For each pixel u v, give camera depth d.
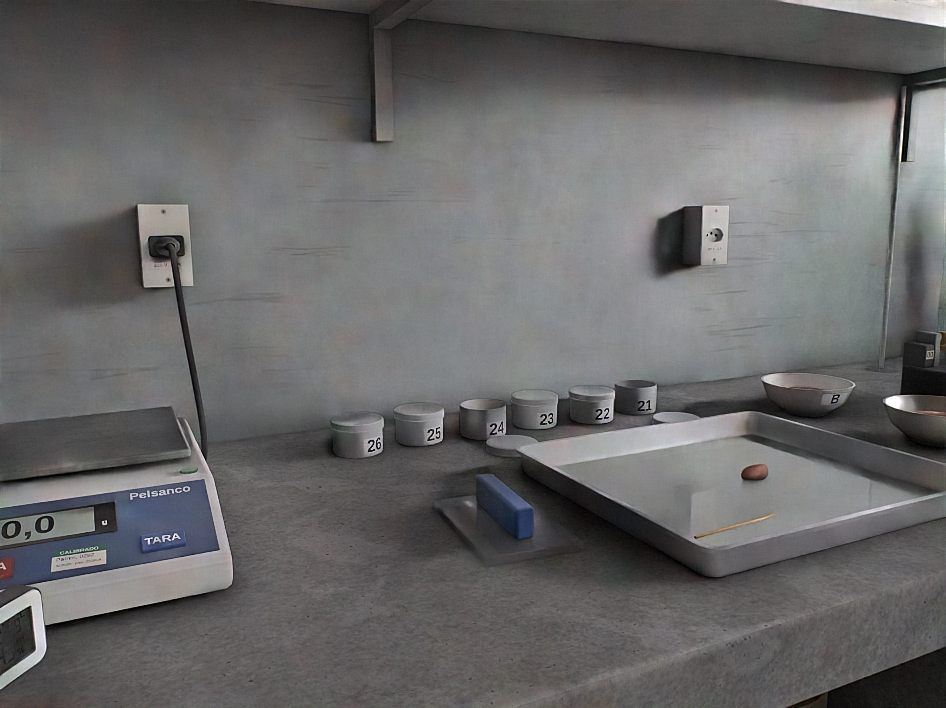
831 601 0.552
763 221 1.336
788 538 0.607
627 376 1.256
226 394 0.982
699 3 0.953
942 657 0.901
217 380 0.975
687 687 0.493
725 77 1.254
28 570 0.518
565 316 1.187
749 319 1.355
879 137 1.430
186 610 0.548
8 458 0.618
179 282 0.799
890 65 1.347
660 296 1.262
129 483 0.604
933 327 1.579
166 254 0.863
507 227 1.121
